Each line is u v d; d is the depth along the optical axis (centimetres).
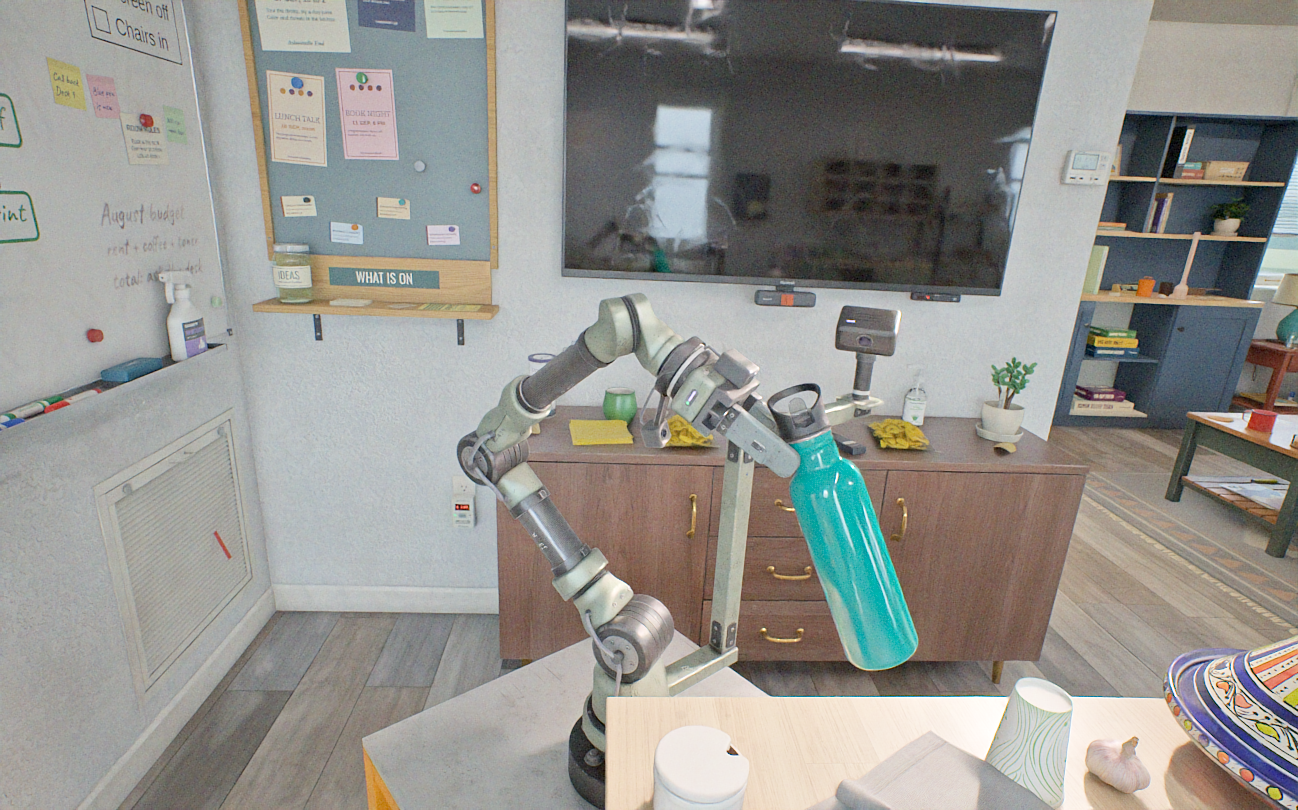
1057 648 222.4
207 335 178.1
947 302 203.6
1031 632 190.9
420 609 224.5
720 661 109.8
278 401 202.1
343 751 168.6
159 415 162.0
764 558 179.2
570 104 173.8
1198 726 73.3
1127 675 211.3
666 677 96.3
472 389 204.1
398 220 187.9
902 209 186.0
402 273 191.0
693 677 106.2
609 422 185.6
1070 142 191.4
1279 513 288.3
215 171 181.9
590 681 116.3
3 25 118.2
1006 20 173.1
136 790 155.9
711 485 172.1
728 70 173.3
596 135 176.3
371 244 189.4
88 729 143.4
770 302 190.8
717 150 179.0
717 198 182.7
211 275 179.0
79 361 135.3
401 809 91.7
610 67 171.7
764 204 183.8
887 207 185.6
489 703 110.1
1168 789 74.9
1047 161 192.7
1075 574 269.0
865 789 72.0
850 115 178.0
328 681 191.8
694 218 184.0
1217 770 78.0
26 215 122.7
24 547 126.0
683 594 181.2
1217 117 407.0
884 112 178.2
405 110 179.6
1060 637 228.3
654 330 70.8
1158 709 86.9
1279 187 424.5
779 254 188.0
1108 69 186.2
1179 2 379.0
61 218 130.2
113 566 147.9
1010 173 184.6
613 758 75.1
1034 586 186.3
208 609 185.6
